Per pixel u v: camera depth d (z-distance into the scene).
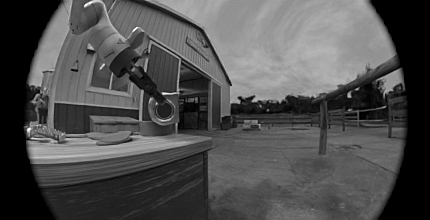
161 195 0.185
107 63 0.176
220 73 9.060
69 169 0.061
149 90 0.223
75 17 0.074
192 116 8.183
